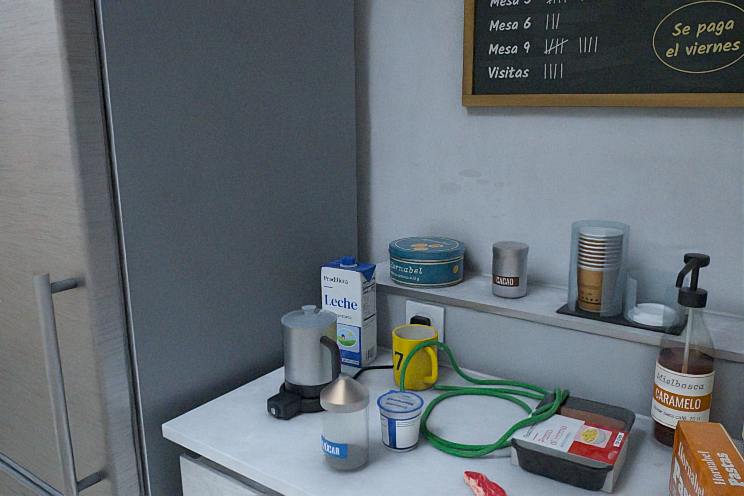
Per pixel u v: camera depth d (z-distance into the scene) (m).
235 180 1.098
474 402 1.059
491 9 1.185
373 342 1.223
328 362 1.031
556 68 1.135
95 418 0.964
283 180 1.195
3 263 1.052
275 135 1.163
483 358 1.155
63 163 0.877
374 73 1.380
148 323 0.989
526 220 1.237
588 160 1.144
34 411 1.091
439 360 1.214
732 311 1.051
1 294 1.080
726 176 1.018
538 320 1.071
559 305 1.115
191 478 1.011
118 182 0.918
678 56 1.016
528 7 1.144
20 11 0.870
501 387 1.113
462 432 0.963
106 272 0.919
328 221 1.318
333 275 1.184
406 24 1.311
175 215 1.005
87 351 0.938
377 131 1.405
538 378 1.097
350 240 1.388
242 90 1.085
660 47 1.029
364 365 1.203
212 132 1.044
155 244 0.982
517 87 1.185
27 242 0.986
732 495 0.624
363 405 0.844
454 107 1.282
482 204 1.286
